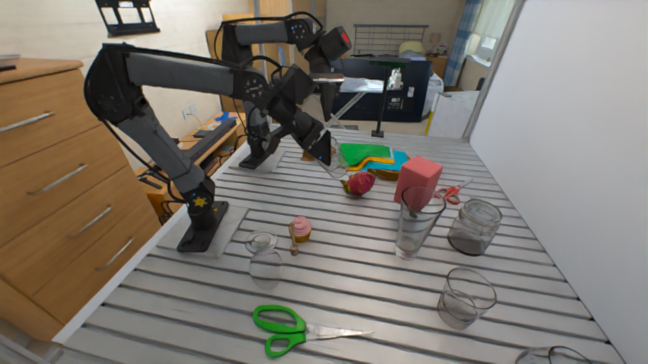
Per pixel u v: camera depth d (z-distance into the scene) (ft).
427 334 1.510
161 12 5.934
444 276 1.861
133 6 5.197
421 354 1.423
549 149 2.123
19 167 2.651
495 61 3.107
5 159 2.537
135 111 1.475
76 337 1.491
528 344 1.467
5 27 3.383
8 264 2.641
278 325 1.519
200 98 7.734
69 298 3.276
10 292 2.838
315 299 1.691
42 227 2.906
